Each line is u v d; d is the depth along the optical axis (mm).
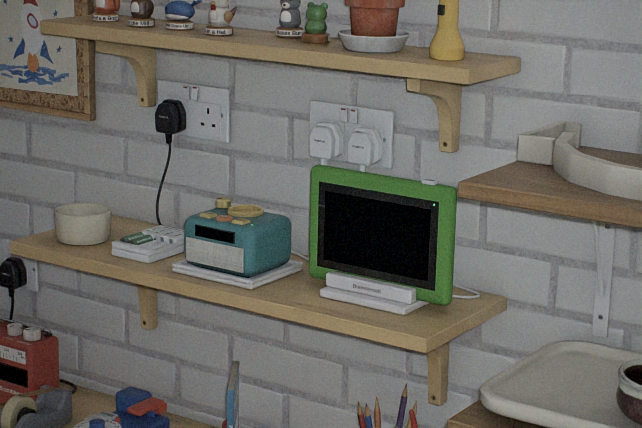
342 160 2088
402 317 1879
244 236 1982
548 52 1877
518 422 1717
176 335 2358
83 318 2476
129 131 2330
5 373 2382
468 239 2006
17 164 2495
